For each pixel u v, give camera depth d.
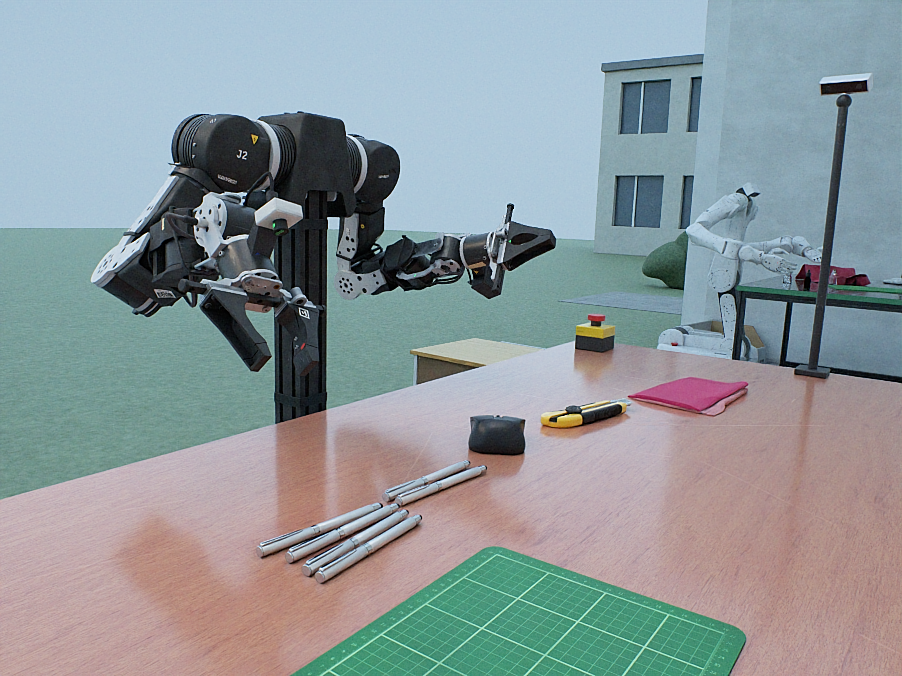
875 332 5.286
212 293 0.663
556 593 0.530
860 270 5.295
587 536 0.635
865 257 5.264
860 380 1.348
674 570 0.575
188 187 0.905
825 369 1.385
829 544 0.629
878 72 5.053
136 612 0.485
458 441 0.896
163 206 0.890
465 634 0.473
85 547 0.576
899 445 0.934
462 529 0.641
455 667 0.437
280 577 0.543
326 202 1.106
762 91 5.547
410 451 0.851
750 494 0.746
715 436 0.953
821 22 5.231
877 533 0.655
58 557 0.557
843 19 5.141
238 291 0.692
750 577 0.566
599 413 1.005
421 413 1.018
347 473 0.770
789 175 5.510
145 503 0.669
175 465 0.773
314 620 0.487
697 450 0.890
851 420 1.055
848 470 0.830
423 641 0.463
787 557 0.603
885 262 5.188
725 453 0.881
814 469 0.830
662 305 10.102
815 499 0.736
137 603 0.497
